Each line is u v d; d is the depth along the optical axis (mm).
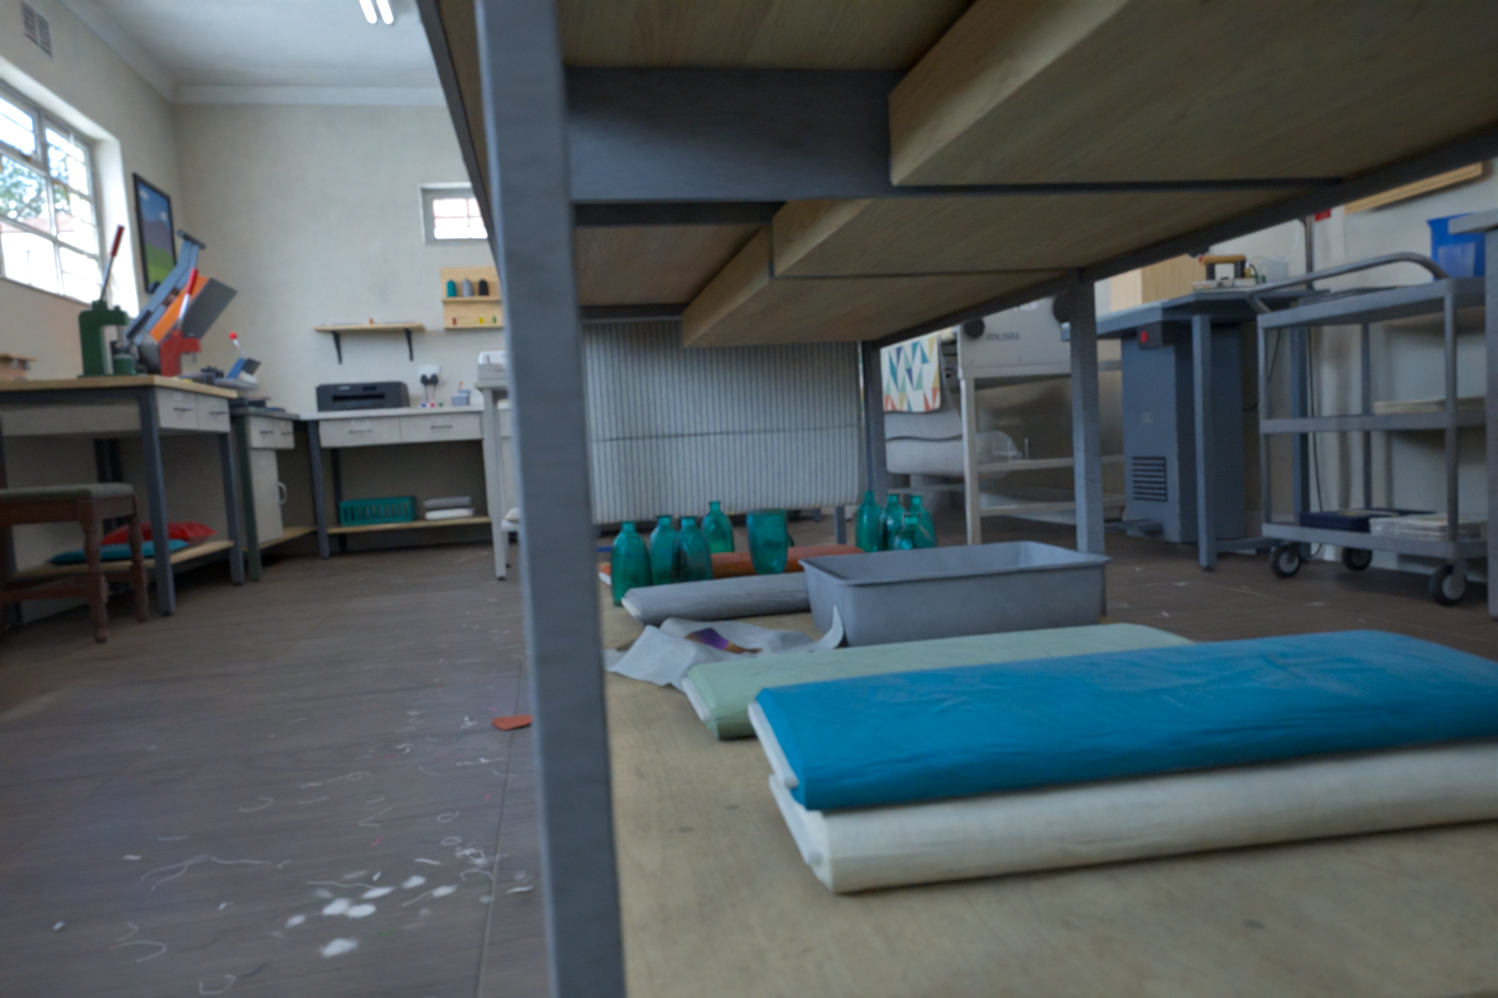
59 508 3193
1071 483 5139
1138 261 1490
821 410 2961
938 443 4970
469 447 6263
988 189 1051
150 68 5480
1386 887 673
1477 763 760
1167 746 731
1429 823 753
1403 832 757
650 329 2843
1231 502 3677
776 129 1006
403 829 1450
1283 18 650
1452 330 2478
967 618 1454
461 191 6279
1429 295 2523
